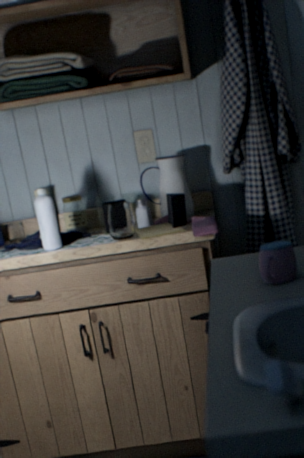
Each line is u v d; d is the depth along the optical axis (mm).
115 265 2863
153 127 3150
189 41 3043
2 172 3224
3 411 3063
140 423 3068
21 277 2887
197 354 2966
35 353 2982
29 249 2960
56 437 3094
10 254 2936
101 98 3120
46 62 2865
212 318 1678
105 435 3085
